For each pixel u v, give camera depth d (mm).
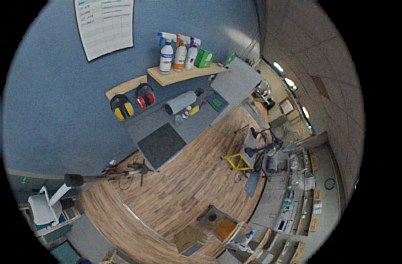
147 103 548
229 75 982
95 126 375
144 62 348
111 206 705
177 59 367
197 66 537
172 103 719
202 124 875
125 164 1174
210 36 407
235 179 1511
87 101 240
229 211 1101
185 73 450
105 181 897
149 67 398
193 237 551
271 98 3755
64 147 181
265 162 1035
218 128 2055
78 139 284
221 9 169
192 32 322
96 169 654
